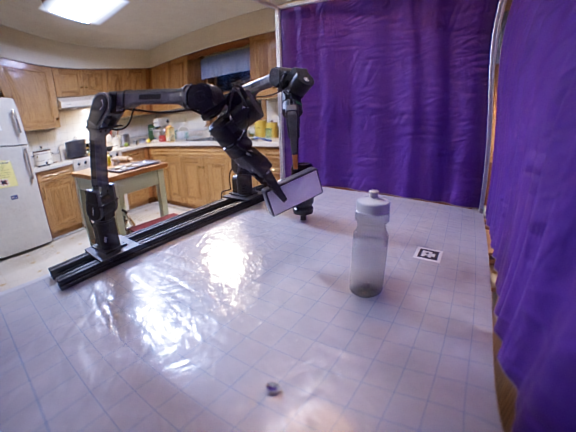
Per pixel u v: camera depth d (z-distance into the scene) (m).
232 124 0.594
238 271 0.723
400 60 1.103
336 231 0.944
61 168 2.931
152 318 0.538
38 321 0.484
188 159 3.612
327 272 0.707
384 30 1.089
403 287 0.624
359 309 0.563
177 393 0.367
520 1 0.677
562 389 0.221
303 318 0.547
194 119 4.216
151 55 3.879
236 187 1.254
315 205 1.205
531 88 0.477
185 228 0.945
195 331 0.510
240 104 0.576
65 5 1.949
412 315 0.528
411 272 0.682
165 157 3.863
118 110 0.628
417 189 1.250
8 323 0.477
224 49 3.195
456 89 1.015
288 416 0.337
